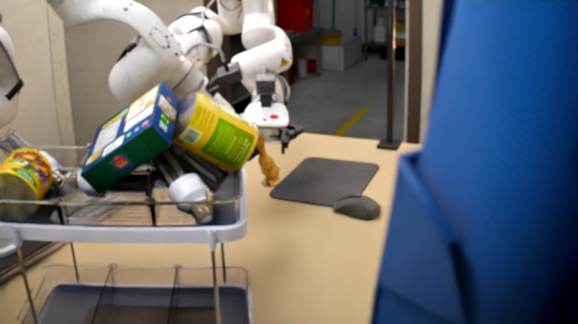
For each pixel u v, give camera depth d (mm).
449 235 140
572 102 122
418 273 153
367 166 1518
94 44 3118
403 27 6233
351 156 1607
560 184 121
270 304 932
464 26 151
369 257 1071
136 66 967
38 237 707
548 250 122
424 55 2346
